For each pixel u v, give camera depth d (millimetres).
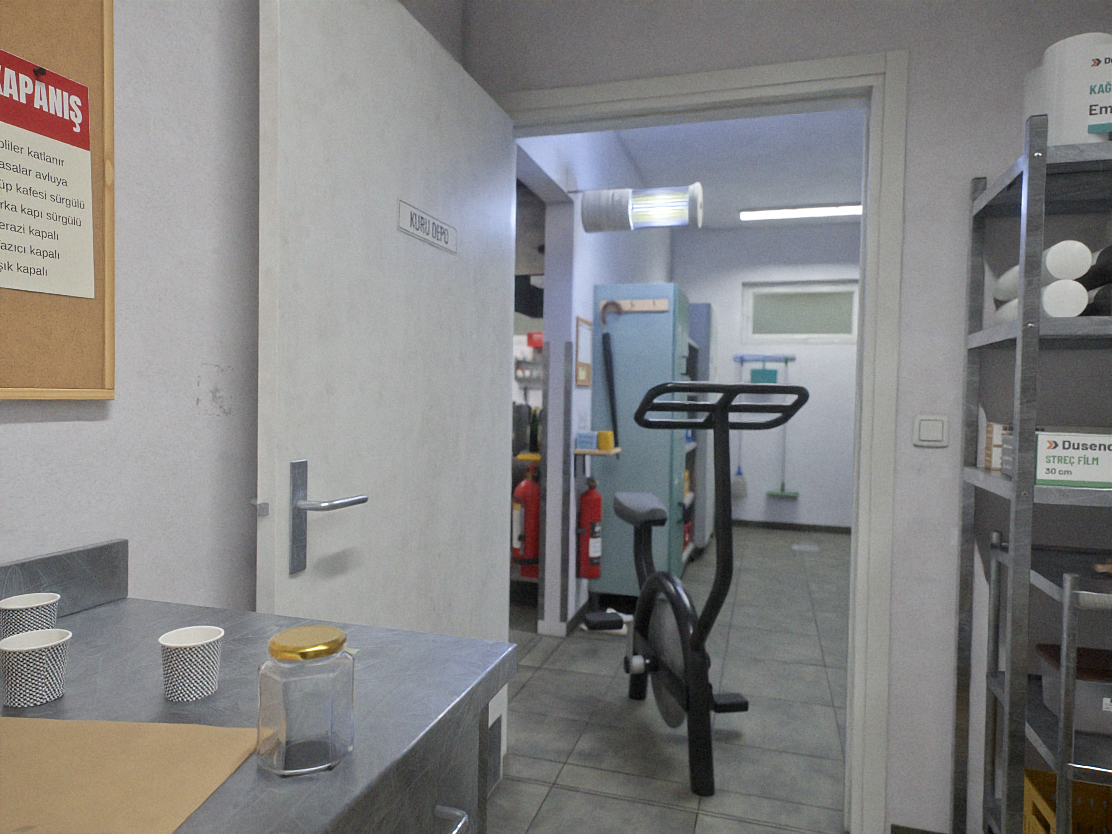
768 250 6767
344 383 1406
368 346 1484
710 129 4355
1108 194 1757
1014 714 1475
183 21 1214
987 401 1886
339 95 1368
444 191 1792
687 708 2267
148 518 1169
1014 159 1858
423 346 1709
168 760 625
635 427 3961
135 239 1133
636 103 2127
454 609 1911
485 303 2053
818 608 4229
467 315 1940
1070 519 1840
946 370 1912
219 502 1318
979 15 1875
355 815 570
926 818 1949
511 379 2406
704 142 4577
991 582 1827
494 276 2111
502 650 906
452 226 1836
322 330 1335
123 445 1121
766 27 2022
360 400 1461
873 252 1954
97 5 1046
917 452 1935
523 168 3083
